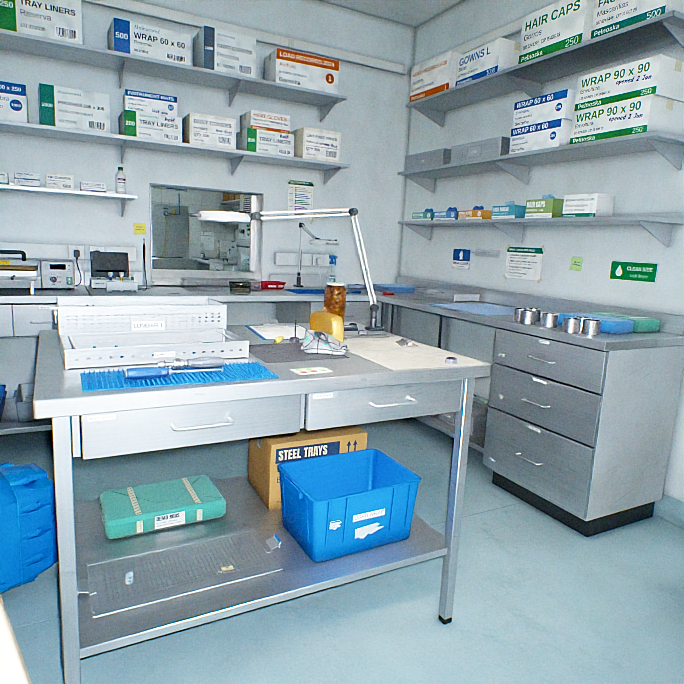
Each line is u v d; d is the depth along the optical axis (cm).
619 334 249.1
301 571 165.2
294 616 186.3
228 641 173.3
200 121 343.7
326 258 429.7
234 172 388.5
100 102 316.4
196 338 176.4
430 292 382.9
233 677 159.2
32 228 336.6
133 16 341.9
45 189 312.1
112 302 193.9
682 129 250.8
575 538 246.8
